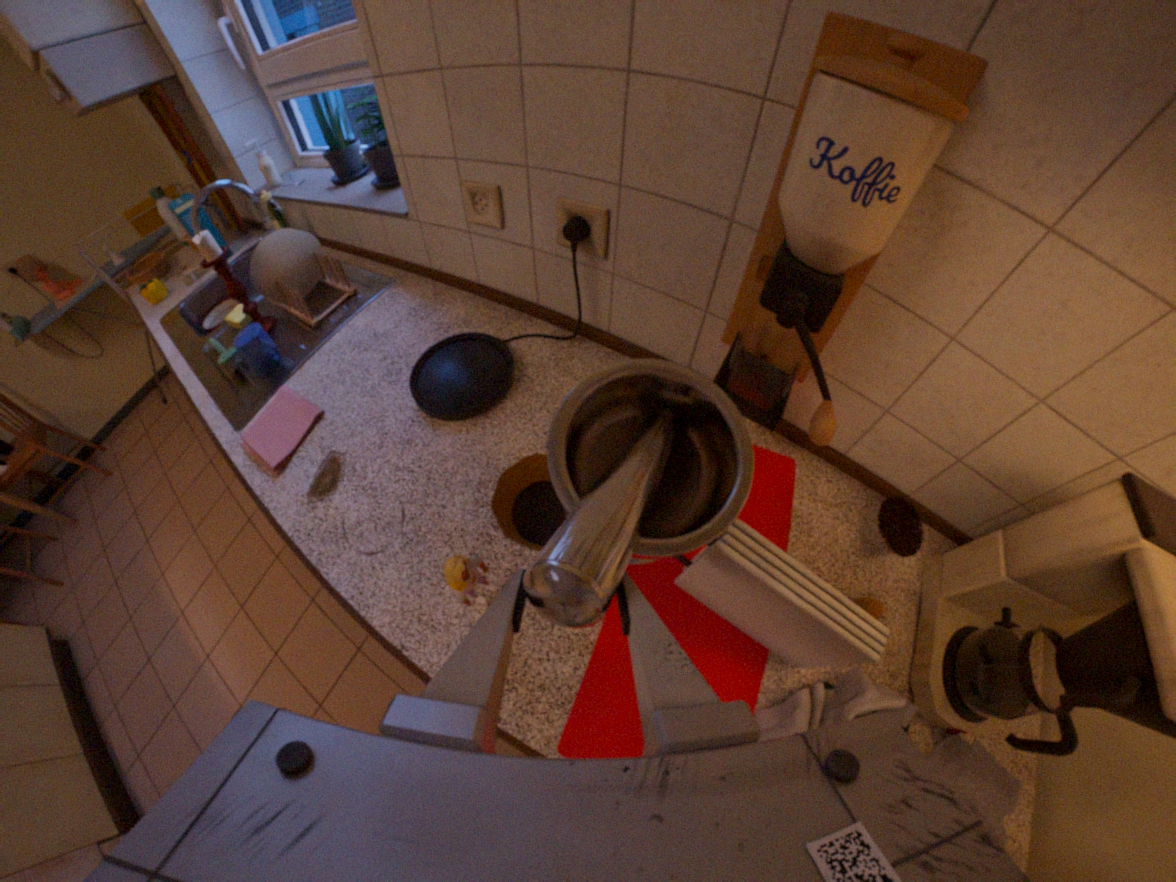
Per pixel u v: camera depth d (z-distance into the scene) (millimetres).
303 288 762
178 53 496
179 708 945
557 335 689
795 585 313
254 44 572
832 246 237
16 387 1056
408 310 732
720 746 60
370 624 440
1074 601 263
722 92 267
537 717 396
